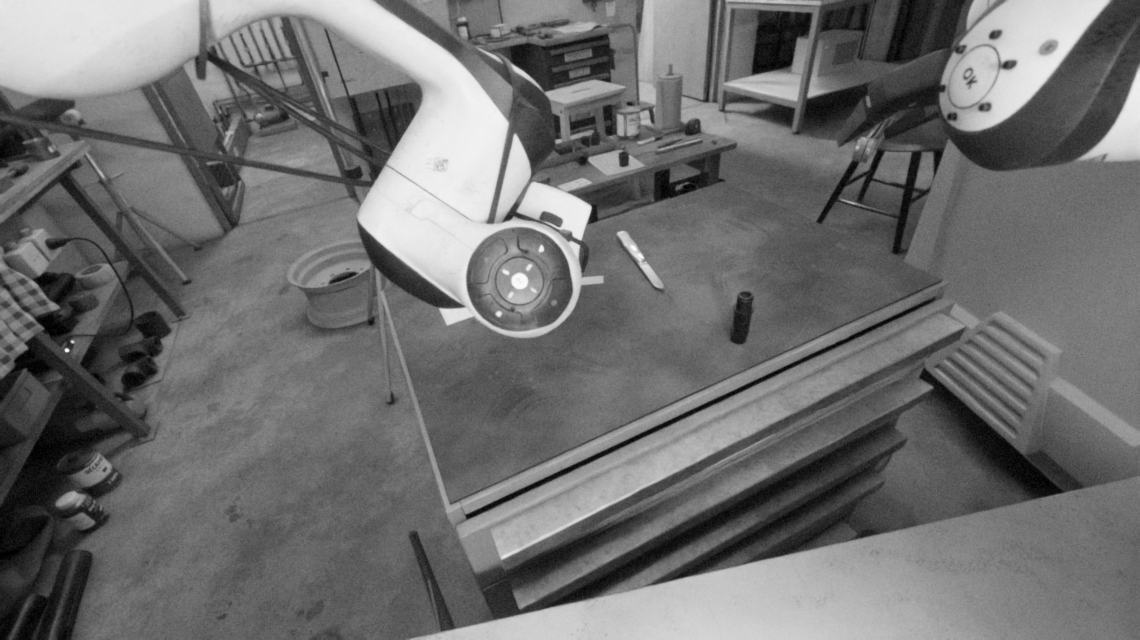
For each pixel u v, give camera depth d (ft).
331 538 4.617
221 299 8.470
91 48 0.688
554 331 2.136
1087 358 3.396
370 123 10.710
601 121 9.691
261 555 4.560
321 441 5.602
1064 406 3.545
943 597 1.259
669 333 2.038
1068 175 3.294
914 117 1.707
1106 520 1.363
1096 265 3.234
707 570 2.402
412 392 1.950
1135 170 2.938
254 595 4.267
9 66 0.672
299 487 5.126
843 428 2.111
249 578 4.395
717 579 1.356
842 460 2.392
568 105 8.244
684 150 6.938
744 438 1.706
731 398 1.821
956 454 4.573
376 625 3.957
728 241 2.571
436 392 1.916
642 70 17.393
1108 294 3.199
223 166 13.123
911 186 6.883
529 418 1.755
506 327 1.039
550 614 1.333
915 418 4.939
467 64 1.031
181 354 7.292
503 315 1.023
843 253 2.361
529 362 1.994
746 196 2.964
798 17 17.862
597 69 10.180
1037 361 3.670
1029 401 3.738
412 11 0.940
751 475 1.983
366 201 1.155
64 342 5.646
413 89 10.724
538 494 1.593
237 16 0.799
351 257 8.124
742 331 1.893
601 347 2.017
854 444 2.455
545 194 1.484
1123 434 3.227
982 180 3.898
